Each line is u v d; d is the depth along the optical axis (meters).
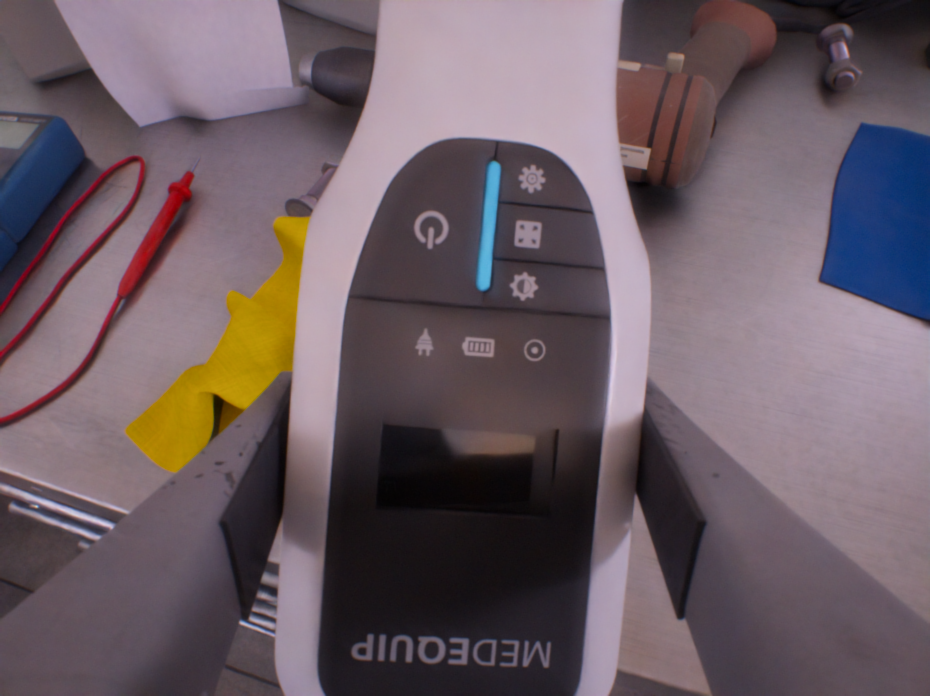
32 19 0.526
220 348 0.349
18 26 0.524
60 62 0.557
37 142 0.459
